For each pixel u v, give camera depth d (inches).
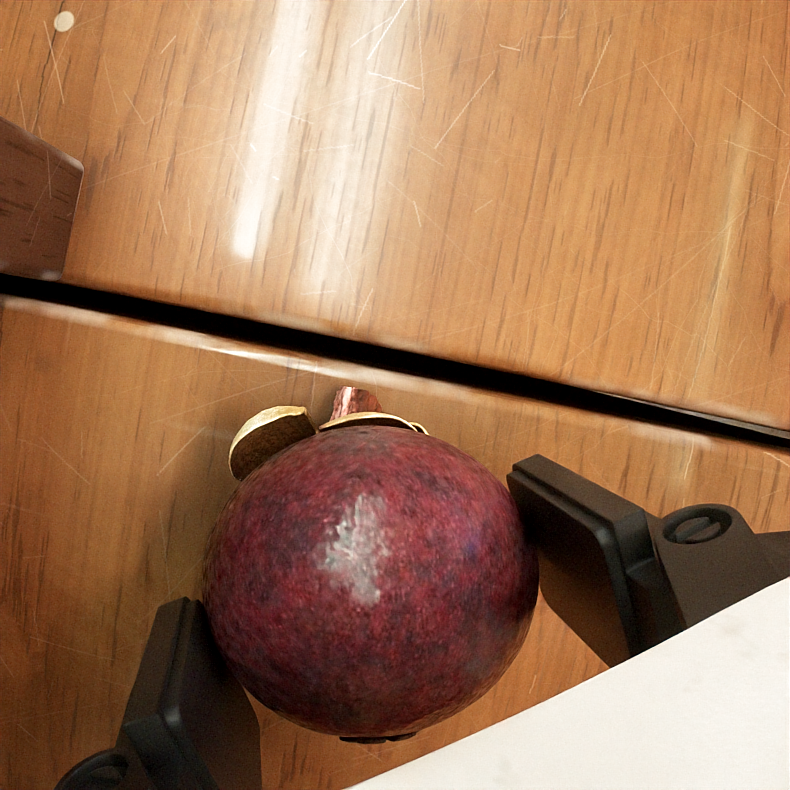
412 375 6.22
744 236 6.00
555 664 6.22
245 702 4.60
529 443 6.11
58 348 6.08
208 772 3.21
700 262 6.02
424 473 4.04
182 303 6.11
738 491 6.13
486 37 5.92
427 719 3.96
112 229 6.02
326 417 6.10
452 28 5.91
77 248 6.03
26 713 6.28
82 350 6.08
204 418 6.11
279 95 5.95
